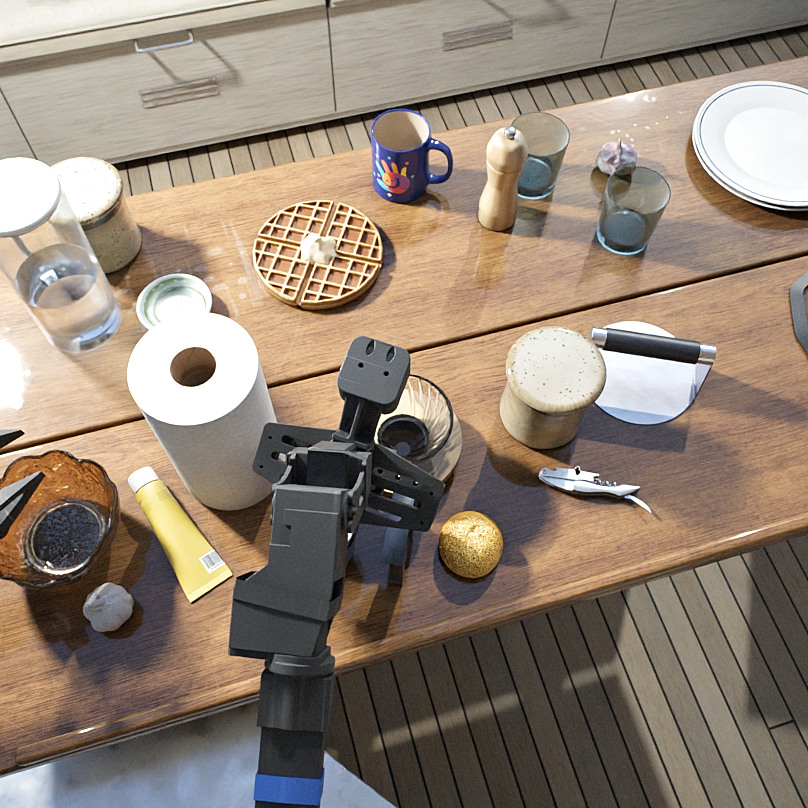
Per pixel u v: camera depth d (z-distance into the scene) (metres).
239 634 0.537
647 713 1.557
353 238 1.152
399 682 1.577
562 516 0.982
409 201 1.198
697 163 1.244
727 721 1.552
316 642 0.533
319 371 1.067
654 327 1.103
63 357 1.070
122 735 0.851
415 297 1.122
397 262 1.149
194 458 0.843
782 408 1.053
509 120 1.281
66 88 1.907
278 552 0.538
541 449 1.019
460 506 0.985
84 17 1.771
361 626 0.919
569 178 1.226
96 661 0.897
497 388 1.059
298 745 0.538
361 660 0.885
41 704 0.876
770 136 1.248
